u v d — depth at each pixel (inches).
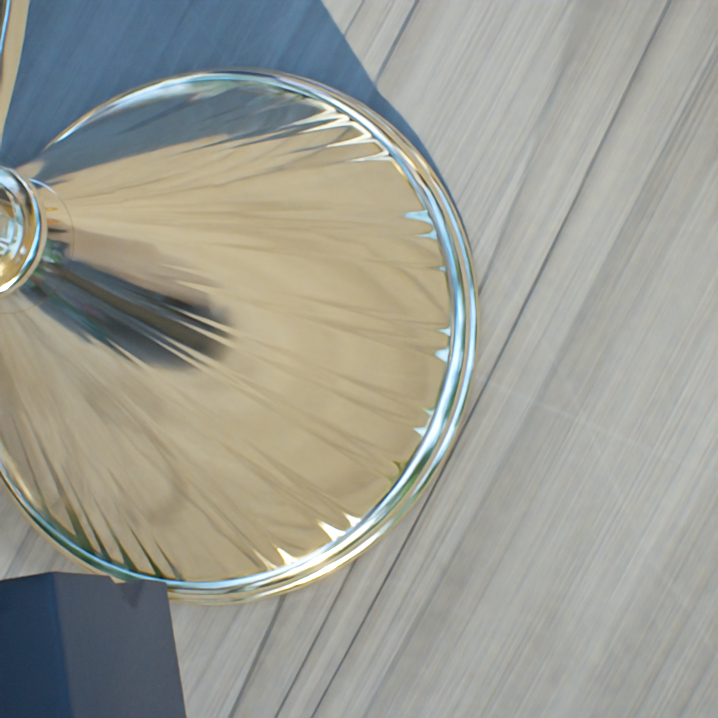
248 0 7.15
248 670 6.76
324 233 6.05
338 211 6.18
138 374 5.46
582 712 6.39
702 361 6.45
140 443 5.76
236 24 7.15
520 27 6.82
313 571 6.62
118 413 5.59
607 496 6.48
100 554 6.75
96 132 5.89
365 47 6.98
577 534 6.49
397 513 6.62
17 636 2.89
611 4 6.73
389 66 6.94
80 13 7.36
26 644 2.88
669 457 6.43
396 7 6.97
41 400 5.57
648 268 6.55
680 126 6.59
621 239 6.59
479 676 6.51
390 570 6.66
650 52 6.66
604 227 6.62
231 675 6.78
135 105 6.51
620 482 6.47
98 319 5.22
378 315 6.21
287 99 6.72
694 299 6.49
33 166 5.33
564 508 6.51
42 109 7.34
